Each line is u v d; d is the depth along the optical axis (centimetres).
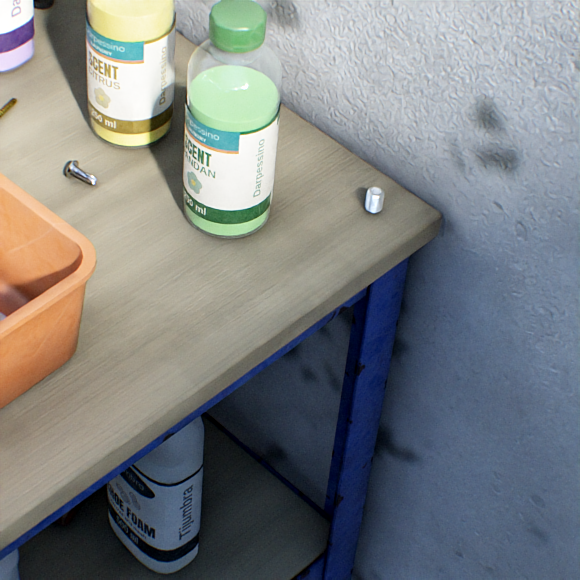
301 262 92.1
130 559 117.8
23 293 87.4
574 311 93.1
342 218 95.0
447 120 92.8
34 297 86.8
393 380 110.7
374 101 96.9
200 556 118.5
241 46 83.7
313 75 100.0
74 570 116.8
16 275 87.1
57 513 84.1
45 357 82.4
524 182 90.7
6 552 82.3
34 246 84.3
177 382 84.8
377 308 99.5
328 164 98.4
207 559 118.3
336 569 121.7
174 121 100.2
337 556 120.2
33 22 101.5
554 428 100.1
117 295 89.1
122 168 96.7
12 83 101.7
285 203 95.6
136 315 88.1
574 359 95.3
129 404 83.5
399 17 91.4
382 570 125.3
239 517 121.3
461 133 92.5
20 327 78.3
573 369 95.8
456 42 89.0
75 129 99.0
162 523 112.0
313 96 101.1
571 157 86.9
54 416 82.6
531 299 95.4
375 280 96.9
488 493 109.1
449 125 92.9
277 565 118.4
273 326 88.3
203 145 87.9
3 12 98.5
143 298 89.1
